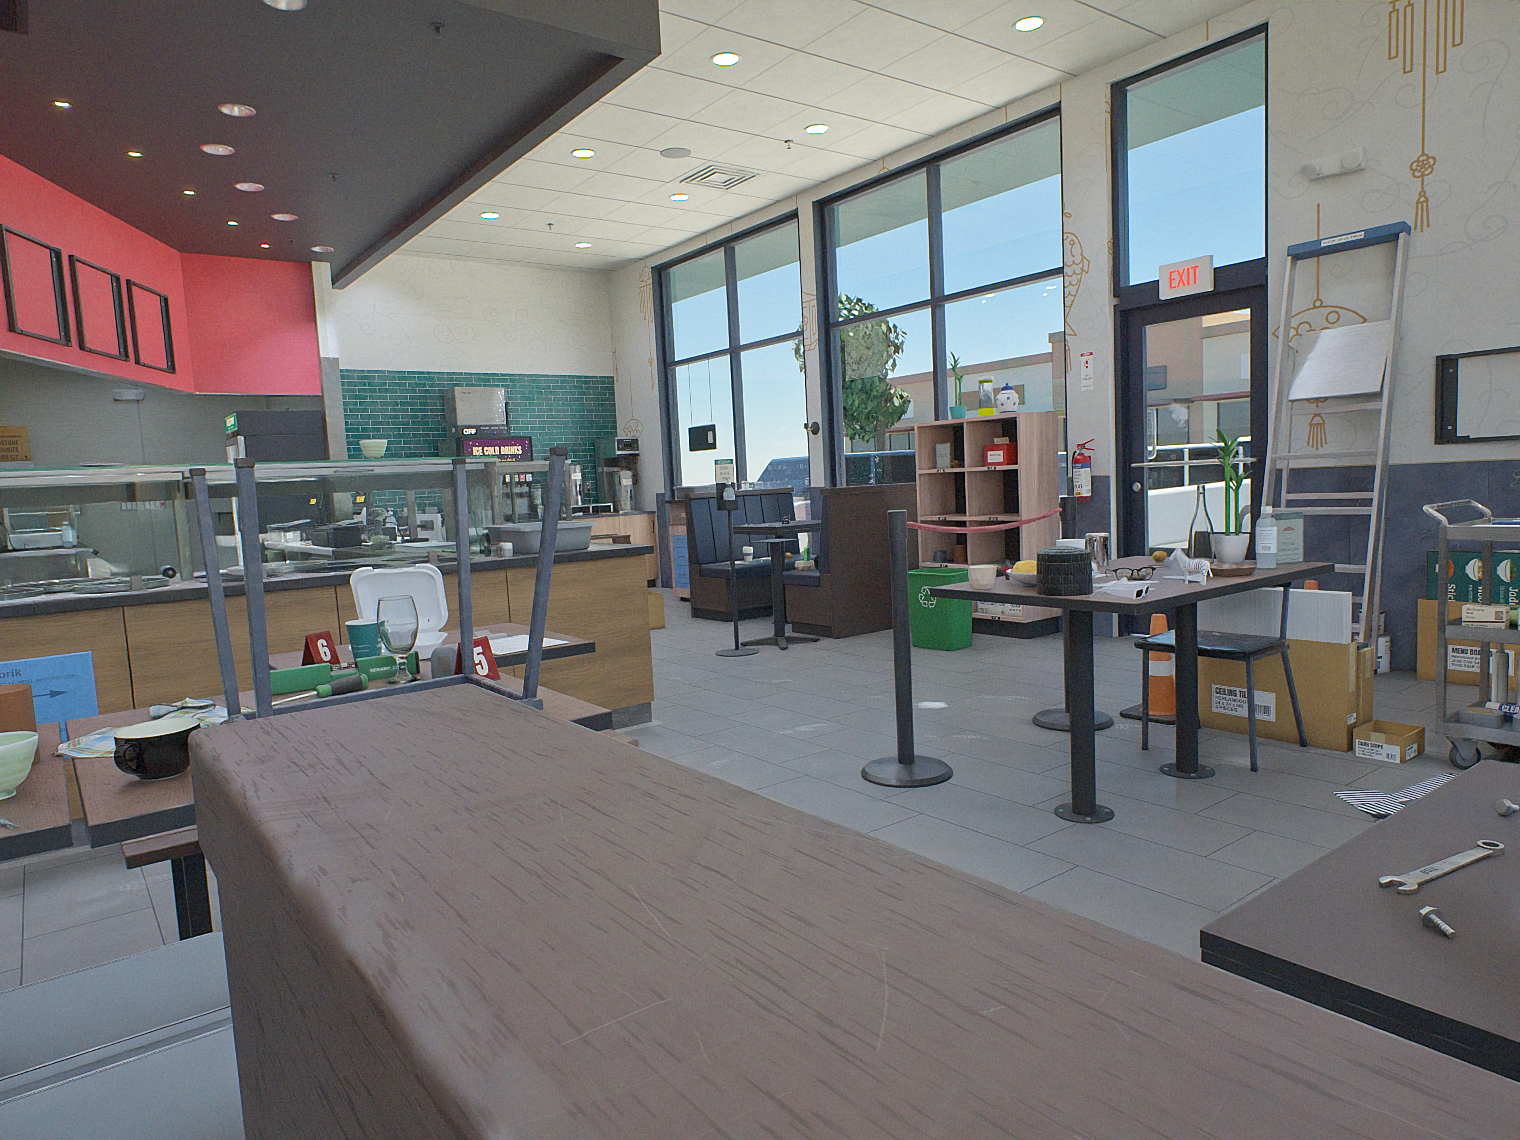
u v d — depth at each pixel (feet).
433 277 32.917
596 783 0.829
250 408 35.045
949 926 0.536
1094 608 8.993
